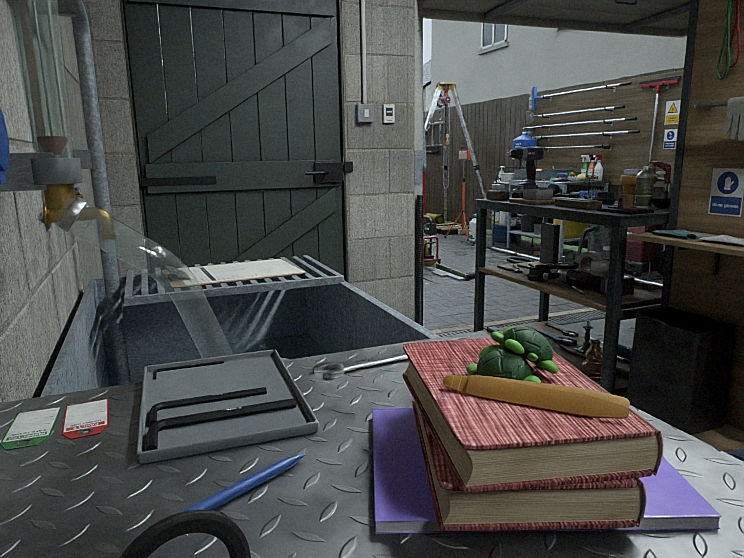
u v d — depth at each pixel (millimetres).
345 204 2829
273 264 1493
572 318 3774
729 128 1810
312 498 412
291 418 530
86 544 367
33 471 456
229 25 2493
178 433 506
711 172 1973
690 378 1879
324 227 2838
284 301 1632
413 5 2753
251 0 2486
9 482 440
